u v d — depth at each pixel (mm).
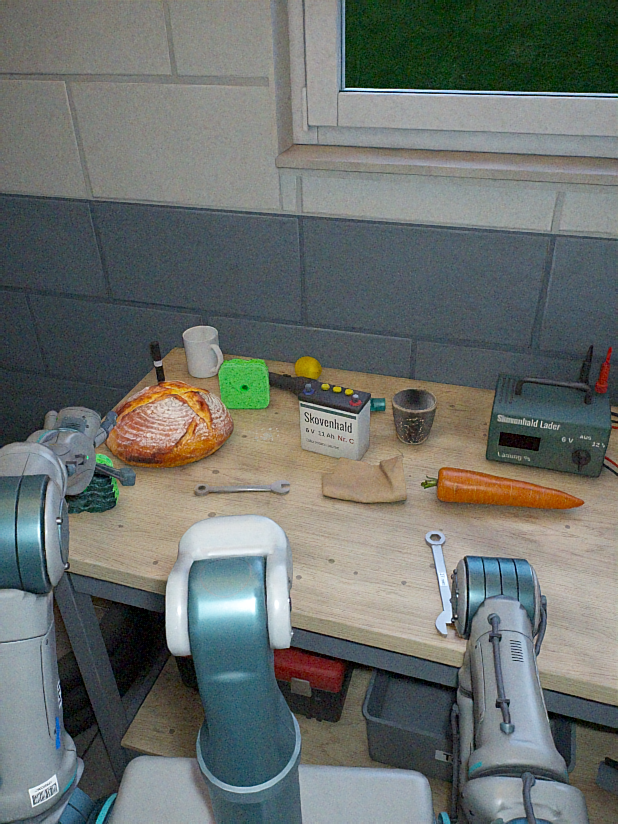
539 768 599
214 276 1584
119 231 1599
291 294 1547
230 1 1262
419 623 999
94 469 905
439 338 1494
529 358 1454
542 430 1225
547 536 1137
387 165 1305
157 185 1506
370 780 568
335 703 1533
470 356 1493
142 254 1613
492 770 605
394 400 1339
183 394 1332
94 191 1562
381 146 1398
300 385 1486
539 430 1227
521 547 1118
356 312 1521
